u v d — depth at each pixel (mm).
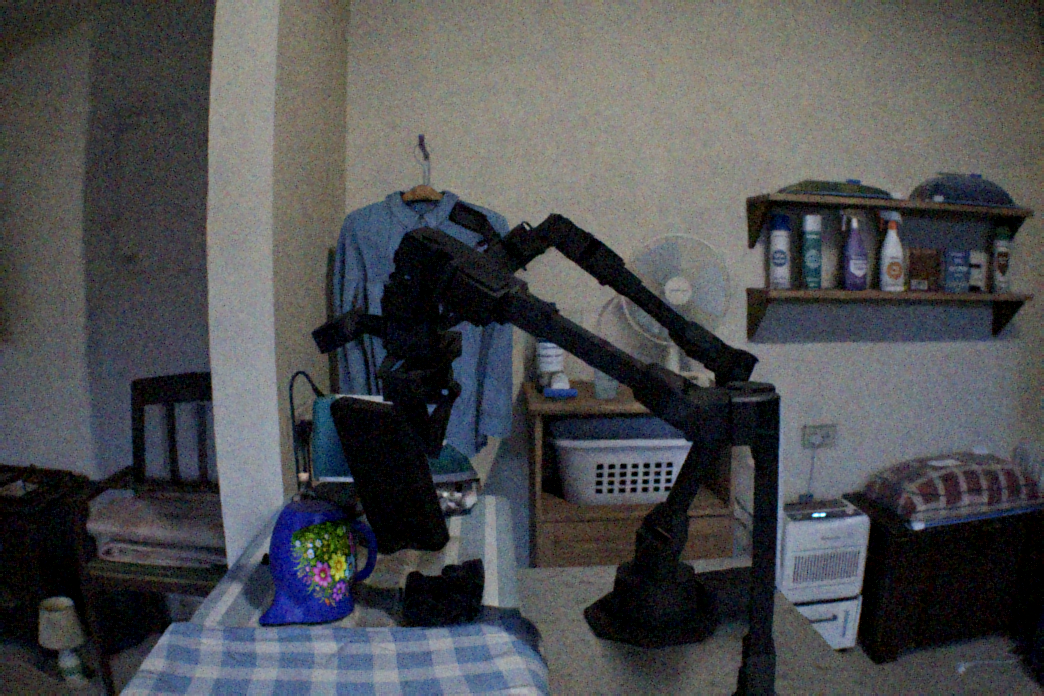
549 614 1234
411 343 773
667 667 1043
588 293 2591
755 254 2598
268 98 1620
